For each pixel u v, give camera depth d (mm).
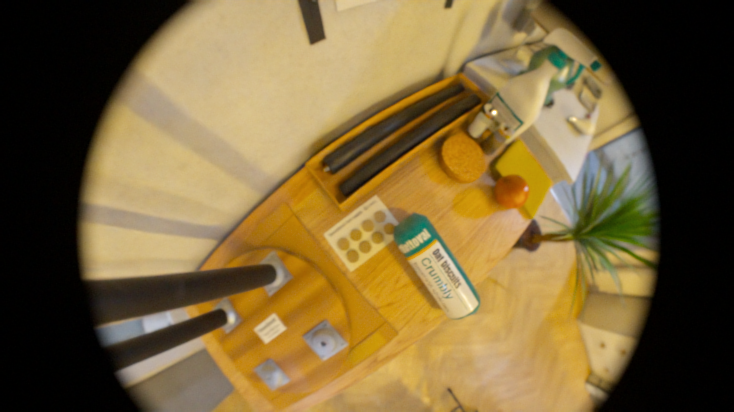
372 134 300
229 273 165
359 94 275
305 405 272
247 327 268
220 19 64
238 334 266
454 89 325
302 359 261
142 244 158
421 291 302
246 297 275
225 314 254
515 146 320
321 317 271
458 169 304
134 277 64
